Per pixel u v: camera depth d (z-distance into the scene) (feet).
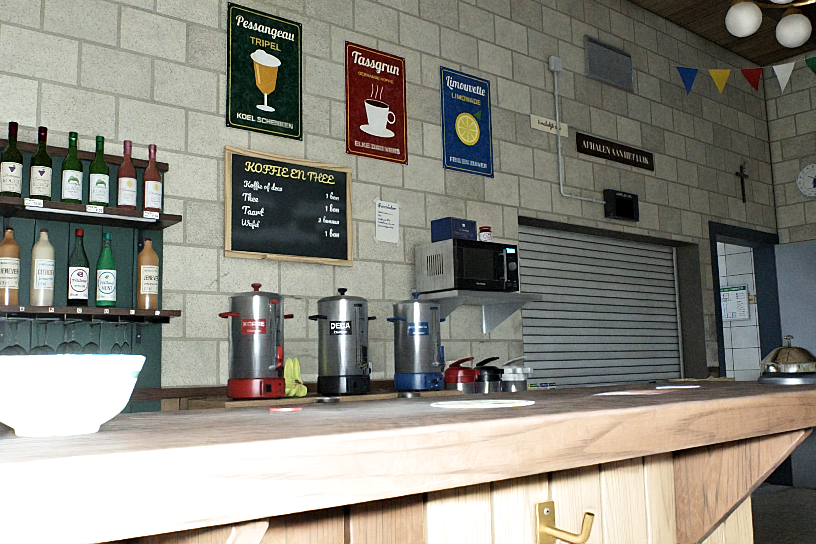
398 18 13.427
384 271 12.583
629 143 17.566
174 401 10.062
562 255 16.713
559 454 1.741
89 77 9.848
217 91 11.014
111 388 1.475
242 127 11.180
